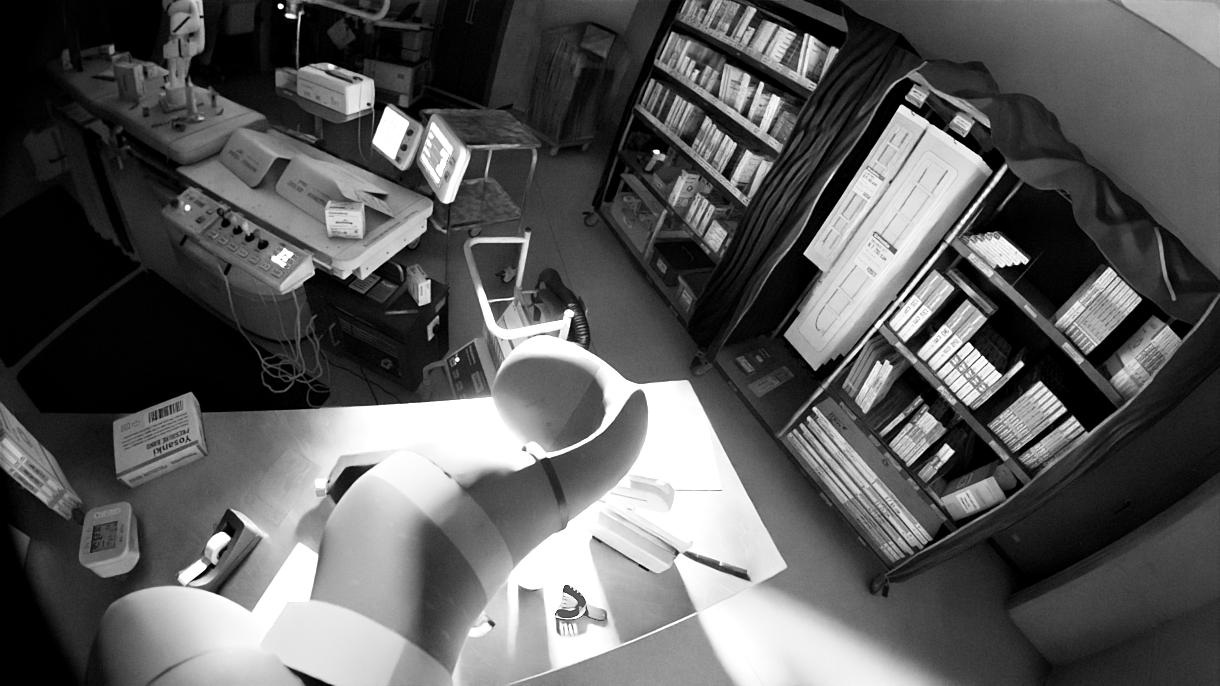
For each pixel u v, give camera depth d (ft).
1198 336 2.876
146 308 2.700
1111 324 3.675
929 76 4.420
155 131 2.044
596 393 1.262
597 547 2.448
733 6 6.399
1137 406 3.366
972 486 4.953
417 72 8.574
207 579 0.900
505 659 1.660
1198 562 4.269
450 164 3.133
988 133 5.821
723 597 2.569
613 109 13.172
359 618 0.431
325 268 2.977
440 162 3.240
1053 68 5.179
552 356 1.257
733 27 6.520
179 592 0.275
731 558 2.837
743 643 4.643
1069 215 5.238
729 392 8.263
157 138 2.055
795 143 5.786
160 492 0.974
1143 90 4.328
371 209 3.736
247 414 1.628
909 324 5.330
